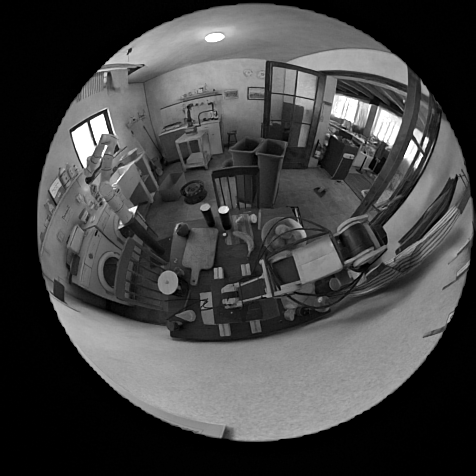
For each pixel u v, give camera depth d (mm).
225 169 973
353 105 2726
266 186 1467
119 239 988
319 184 2341
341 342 163
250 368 161
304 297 530
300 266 221
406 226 701
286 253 249
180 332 420
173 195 1912
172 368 122
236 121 2861
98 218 697
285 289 209
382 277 289
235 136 2974
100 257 664
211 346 345
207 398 53
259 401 53
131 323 534
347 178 2588
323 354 147
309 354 170
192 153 2623
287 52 988
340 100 3147
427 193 413
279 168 1267
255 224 809
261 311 479
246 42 689
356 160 2951
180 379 88
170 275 474
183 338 404
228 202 1978
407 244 453
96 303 592
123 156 1329
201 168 2627
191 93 1892
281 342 312
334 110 3750
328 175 2584
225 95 2190
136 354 118
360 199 2141
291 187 2233
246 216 843
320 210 1920
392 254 877
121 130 1206
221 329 428
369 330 142
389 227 922
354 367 64
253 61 1536
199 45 557
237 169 998
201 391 68
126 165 1318
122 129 1224
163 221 1741
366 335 131
